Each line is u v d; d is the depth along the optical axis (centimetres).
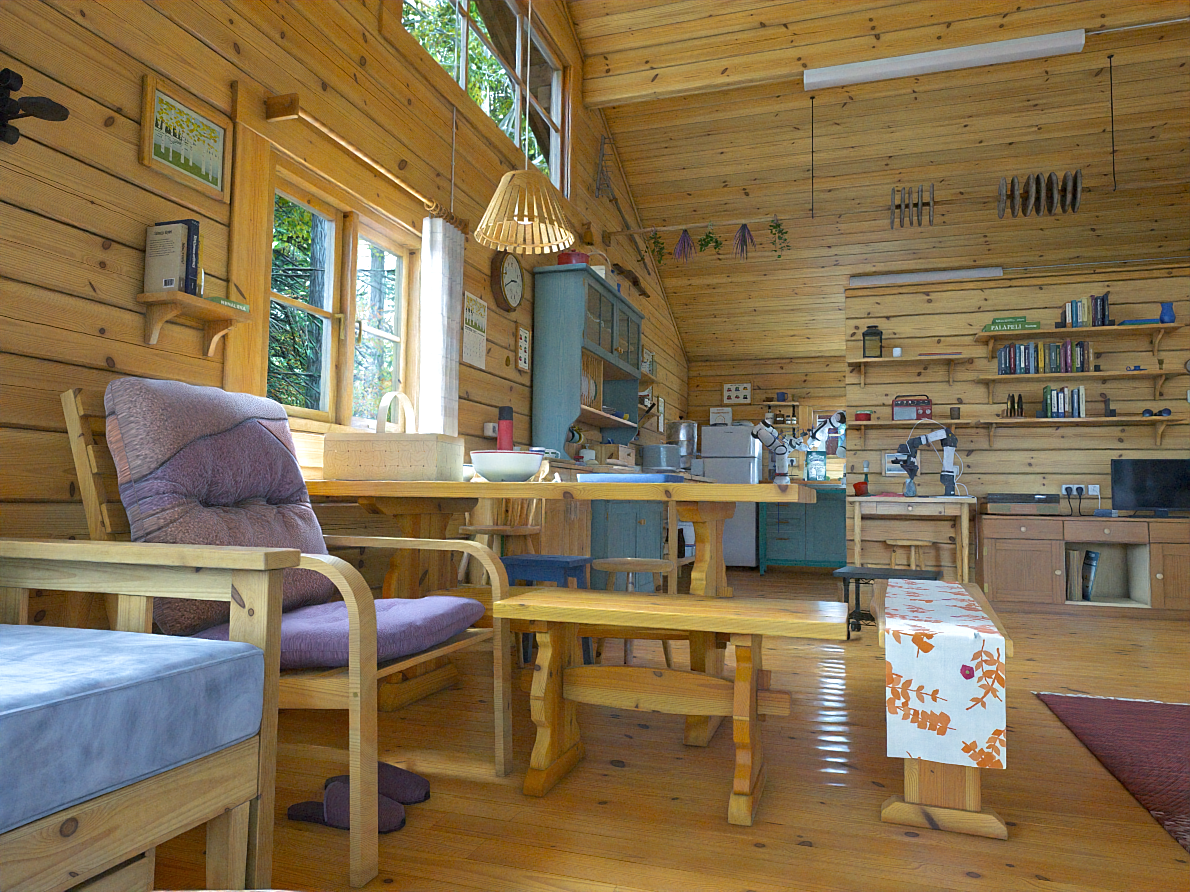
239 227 239.8
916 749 158.0
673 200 664.8
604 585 434.0
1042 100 534.5
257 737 119.3
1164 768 208.7
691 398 886.1
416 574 271.0
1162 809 180.3
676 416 832.5
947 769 169.3
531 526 359.3
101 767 92.4
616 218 627.0
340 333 292.2
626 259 654.2
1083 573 528.3
